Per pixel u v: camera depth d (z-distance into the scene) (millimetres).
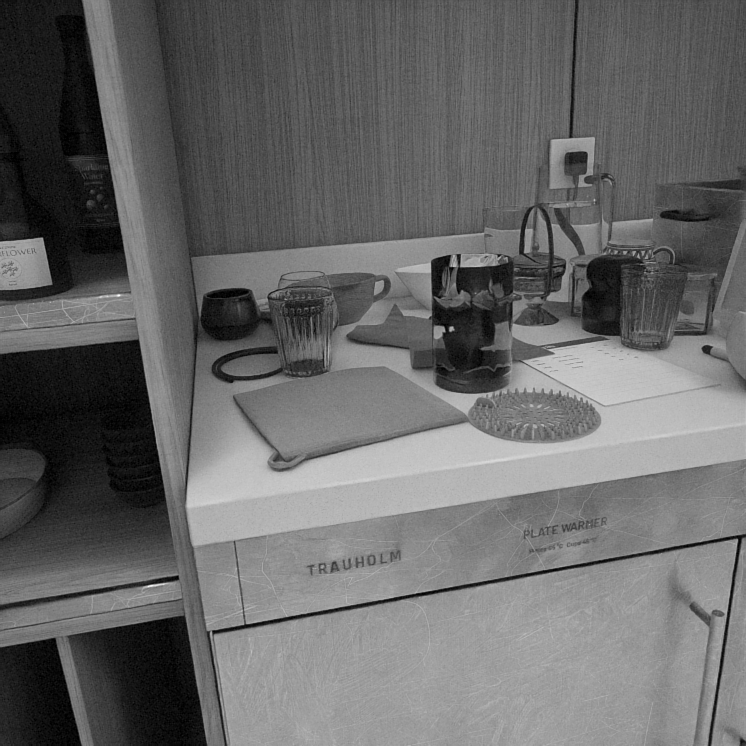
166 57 1042
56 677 997
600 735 768
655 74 1210
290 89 1093
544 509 654
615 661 737
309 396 746
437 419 669
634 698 761
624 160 1248
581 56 1173
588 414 666
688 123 1252
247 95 1082
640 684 756
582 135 1217
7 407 1137
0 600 678
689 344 882
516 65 1155
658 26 1185
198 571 597
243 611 620
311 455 619
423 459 610
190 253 1139
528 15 1134
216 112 1080
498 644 695
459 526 640
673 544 702
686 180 1287
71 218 1067
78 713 686
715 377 765
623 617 719
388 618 656
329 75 1098
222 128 1089
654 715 776
